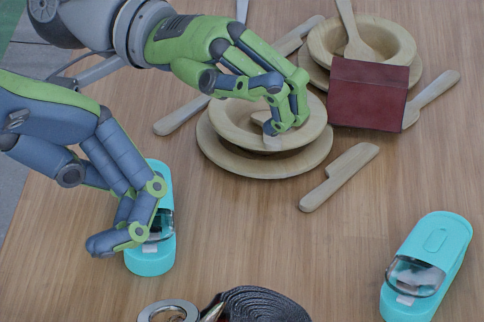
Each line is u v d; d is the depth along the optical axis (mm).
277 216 972
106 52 944
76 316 870
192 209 975
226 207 979
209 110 1033
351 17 1166
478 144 1066
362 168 1030
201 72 868
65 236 942
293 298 894
